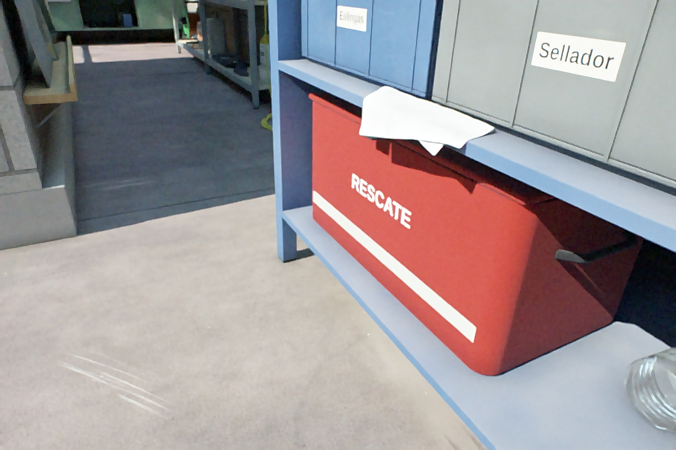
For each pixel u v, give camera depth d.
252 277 1.121
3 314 0.978
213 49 3.421
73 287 1.067
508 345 0.625
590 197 0.380
